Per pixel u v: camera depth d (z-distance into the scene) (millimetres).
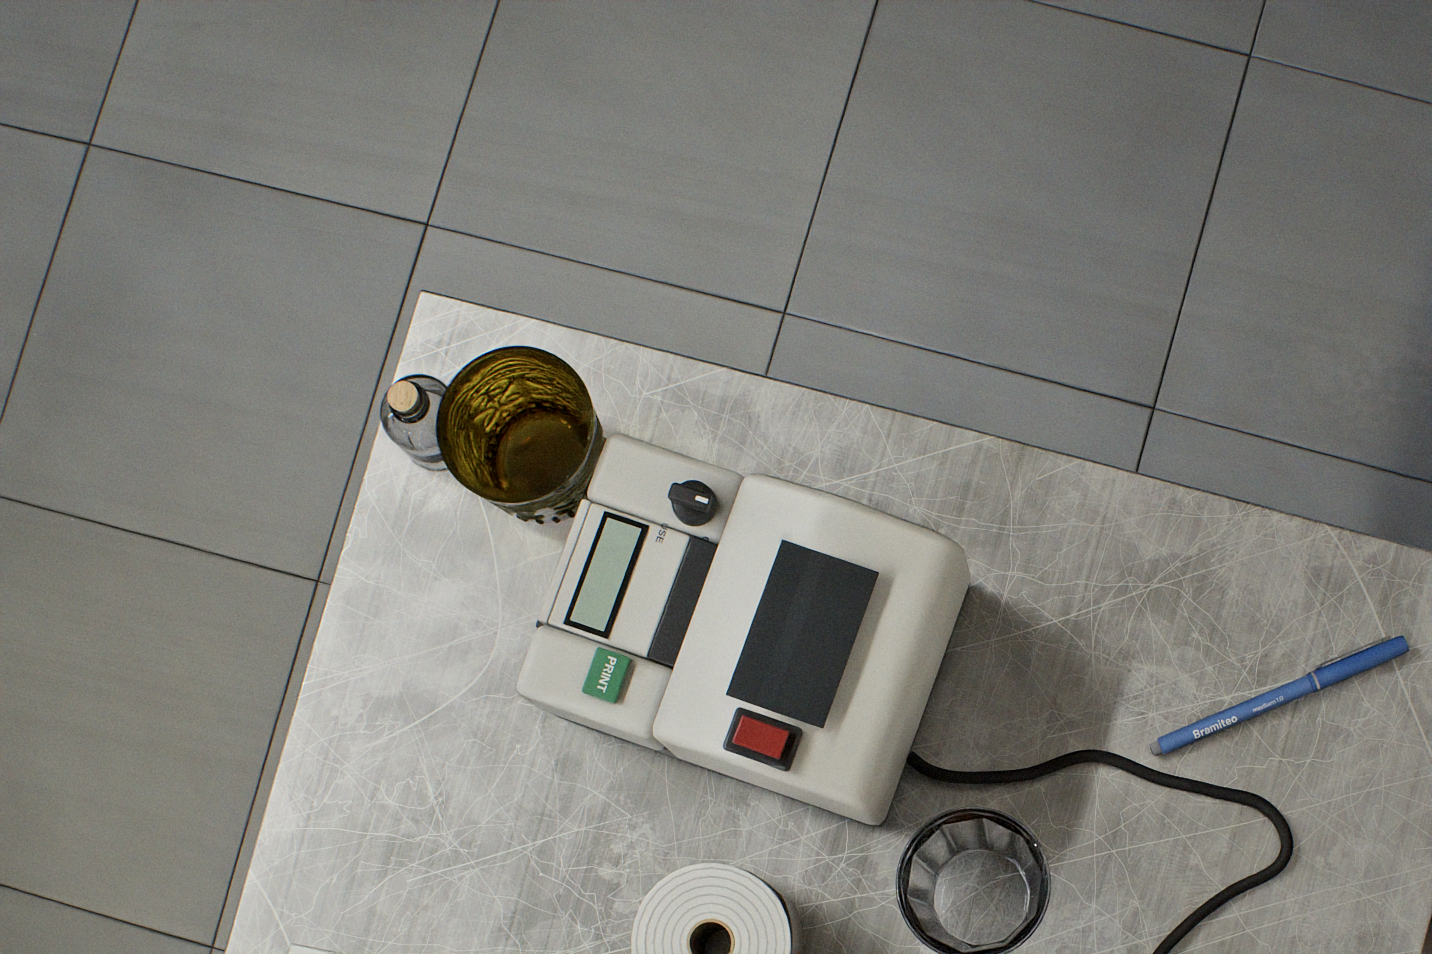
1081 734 1721
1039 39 2684
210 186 2699
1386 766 1713
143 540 2672
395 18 2707
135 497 2676
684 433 1744
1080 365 2656
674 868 1722
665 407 1746
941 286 2666
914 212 2673
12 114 2713
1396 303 2651
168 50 2713
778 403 1743
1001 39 2685
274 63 2707
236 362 2683
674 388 1746
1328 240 2658
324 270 2688
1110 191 2669
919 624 1616
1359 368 2647
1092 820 1716
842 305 2668
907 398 2658
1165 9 2682
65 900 2645
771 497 1619
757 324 2670
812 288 2670
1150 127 2673
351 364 2679
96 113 2710
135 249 2697
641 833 1724
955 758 1722
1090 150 2673
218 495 2673
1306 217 2661
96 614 2667
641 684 1639
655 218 2681
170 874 2644
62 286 2696
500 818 1728
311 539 2666
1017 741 1721
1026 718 1722
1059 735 1721
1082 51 2681
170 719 2656
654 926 1657
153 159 2705
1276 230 2661
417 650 1738
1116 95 2677
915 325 2664
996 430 2653
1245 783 1715
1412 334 2648
